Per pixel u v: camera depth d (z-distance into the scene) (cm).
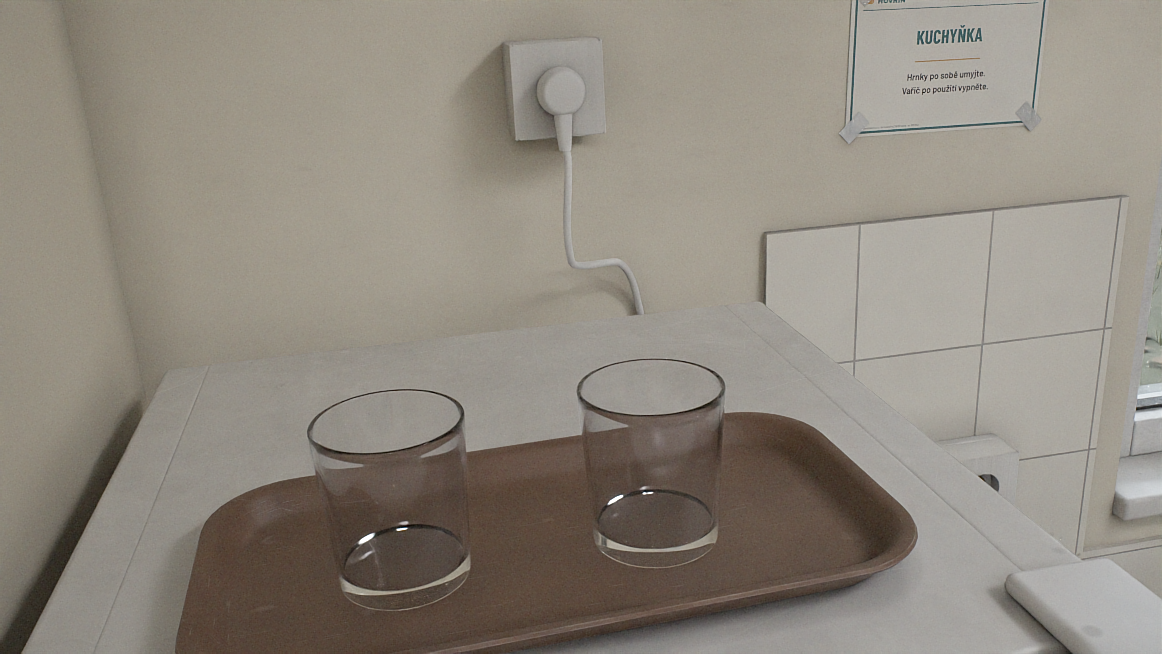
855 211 103.5
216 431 75.1
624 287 101.1
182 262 91.6
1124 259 112.0
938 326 108.9
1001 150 104.7
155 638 51.4
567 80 85.9
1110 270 111.1
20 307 66.3
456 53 90.7
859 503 58.0
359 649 49.1
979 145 104.0
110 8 83.9
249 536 59.3
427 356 87.7
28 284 68.2
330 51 88.5
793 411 73.2
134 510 64.2
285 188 91.4
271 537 59.5
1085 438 117.8
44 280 71.4
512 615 51.0
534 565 55.2
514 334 91.9
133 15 84.5
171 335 93.5
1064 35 102.0
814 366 81.0
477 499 62.6
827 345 106.9
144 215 89.7
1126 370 116.9
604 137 95.8
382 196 93.4
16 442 63.0
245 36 86.7
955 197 105.3
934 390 111.5
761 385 78.0
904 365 109.7
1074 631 46.3
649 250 100.3
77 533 72.1
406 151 92.5
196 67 86.7
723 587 52.4
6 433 61.7
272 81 88.3
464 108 92.3
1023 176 106.1
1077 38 102.4
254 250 92.6
